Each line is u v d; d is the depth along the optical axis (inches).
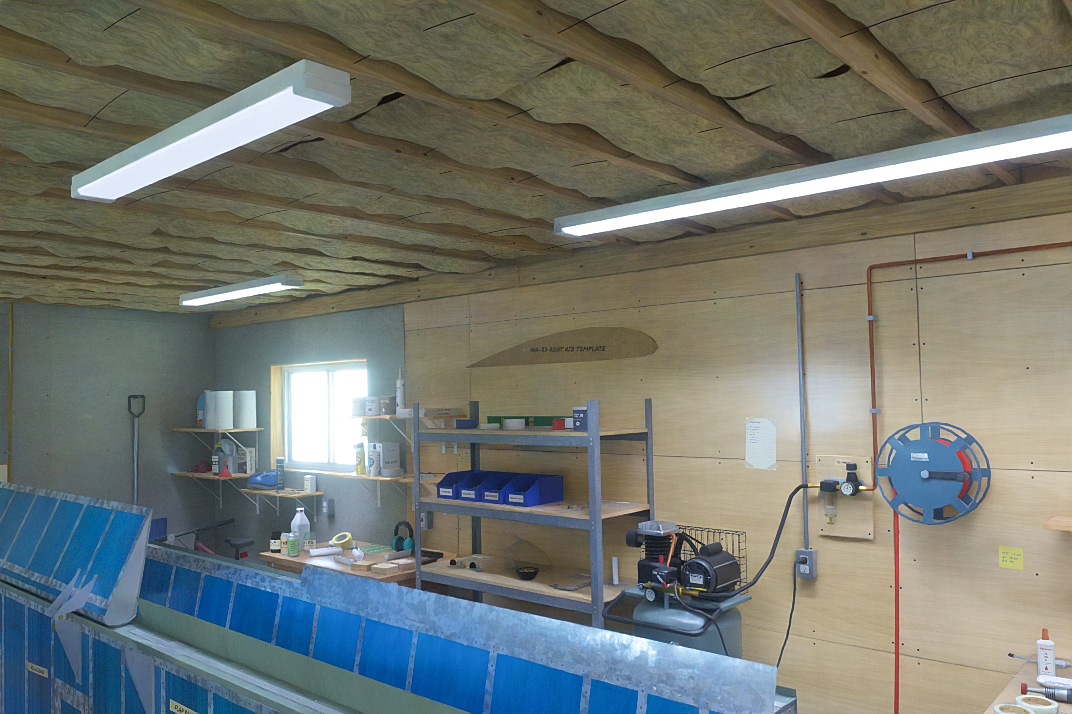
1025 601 113.13
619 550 158.53
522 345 175.62
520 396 176.41
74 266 171.24
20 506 111.33
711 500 145.64
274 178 107.50
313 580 97.17
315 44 66.43
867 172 93.47
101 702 82.20
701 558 128.48
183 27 61.86
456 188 110.75
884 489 126.00
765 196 102.86
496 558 177.98
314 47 66.35
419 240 148.43
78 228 129.95
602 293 162.47
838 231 129.89
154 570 123.16
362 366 219.39
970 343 118.44
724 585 128.67
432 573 167.66
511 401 178.13
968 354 118.59
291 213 125.66
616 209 116.60
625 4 60.53
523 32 62.85
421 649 82.81
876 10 61.38
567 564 166.96
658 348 153.60
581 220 120.64
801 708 133.91
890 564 125.17
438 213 127.59
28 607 96.82
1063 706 93.22
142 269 172.32
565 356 167.72
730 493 143.21
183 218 124.33
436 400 194.12
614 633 68.70
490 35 65.00
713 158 96.52
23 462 223.14
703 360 147.26
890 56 74.29
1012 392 114.75
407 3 58.79
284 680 67.16
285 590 100.29
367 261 168.29
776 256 138.45
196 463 259.31
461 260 171.14
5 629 102.28
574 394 166.64
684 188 113.74
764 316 139.67
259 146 92.36
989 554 116.23
